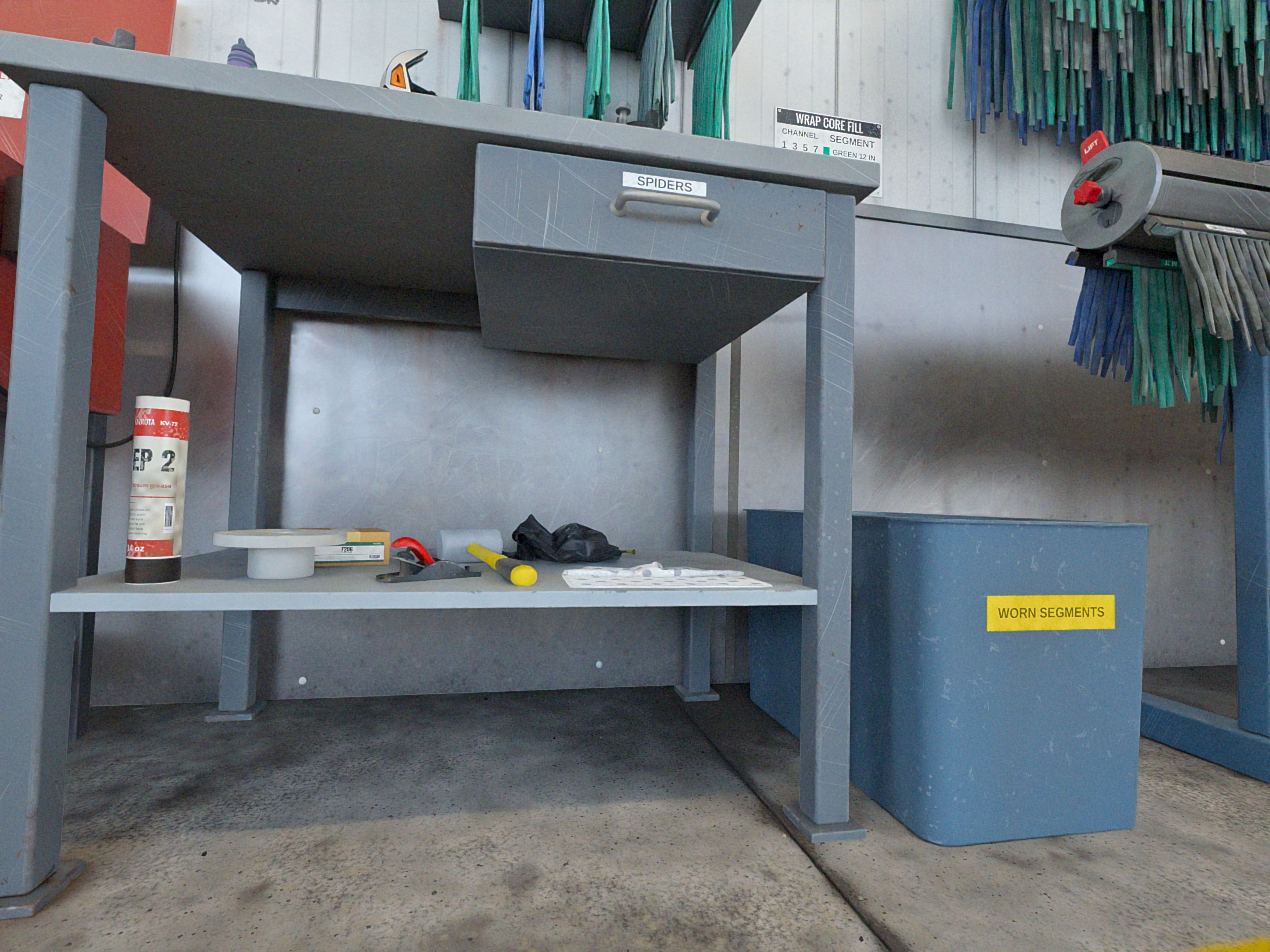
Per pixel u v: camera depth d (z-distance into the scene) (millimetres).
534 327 1085
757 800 887
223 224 990
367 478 1299
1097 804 820
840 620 813
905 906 661
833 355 825
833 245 830
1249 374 1039
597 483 1397
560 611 1370
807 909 652
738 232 794
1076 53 1331
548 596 742
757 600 796
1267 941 621
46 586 635
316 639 1268
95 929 595
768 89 1519
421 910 634
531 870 707
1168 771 1024
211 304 1250
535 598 739
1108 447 1687
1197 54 1398
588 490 1393
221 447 1245
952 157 1619
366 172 817
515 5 1319
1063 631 811
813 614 820
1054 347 1663
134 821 788
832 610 811
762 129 1511
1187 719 1100
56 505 643
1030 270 1656
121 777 906
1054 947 605
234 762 965
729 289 864
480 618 1335
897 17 1600
